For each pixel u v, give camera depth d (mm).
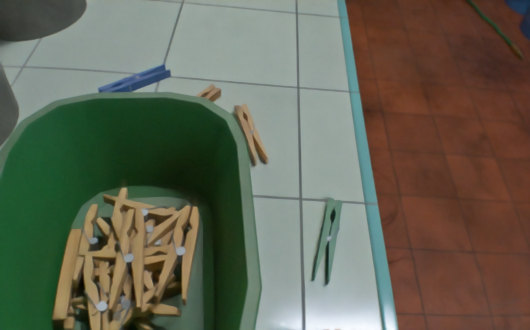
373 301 313
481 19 2187
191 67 464
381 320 307
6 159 253
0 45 460
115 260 288
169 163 336
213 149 312
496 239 1318
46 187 290
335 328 298
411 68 1844
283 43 509
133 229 292
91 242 292
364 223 356
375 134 1563
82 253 280
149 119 309
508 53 2007
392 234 1293
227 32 512
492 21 2189
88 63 452
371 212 364
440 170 1480
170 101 301
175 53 476
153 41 486
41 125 280
